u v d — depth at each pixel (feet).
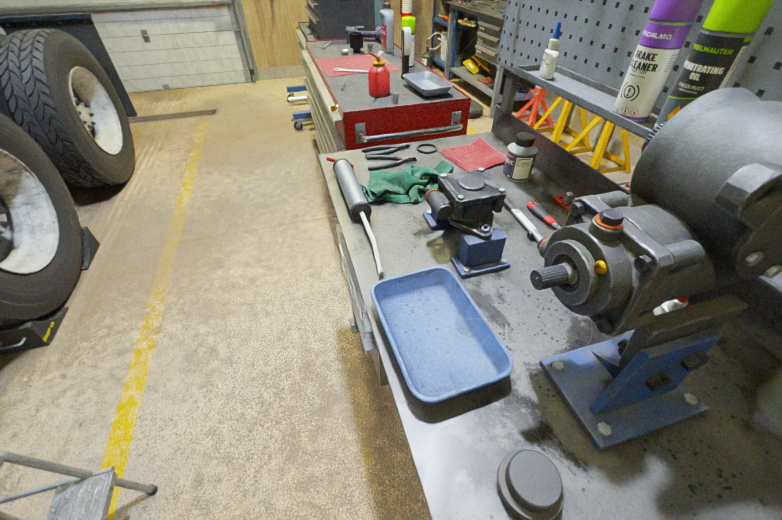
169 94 15.021
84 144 7.692
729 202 1.020
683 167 1.290
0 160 5.651
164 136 11.765
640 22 2.311
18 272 5.368
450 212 2.506
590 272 1.293
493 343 2.013
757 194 0.975
